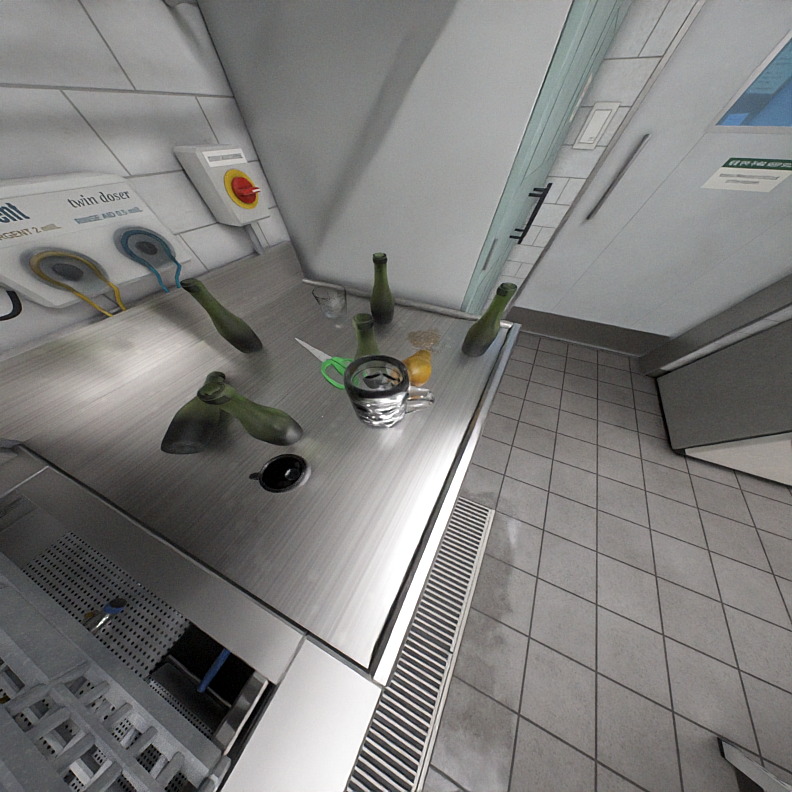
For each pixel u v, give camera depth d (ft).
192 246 1.620
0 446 1.299
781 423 2.832
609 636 2.549
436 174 1.392
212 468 1.220
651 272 4.009
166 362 1.736
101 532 1.031
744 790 1.969
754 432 3.023
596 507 3.389
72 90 1.005
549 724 2.178
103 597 1.236
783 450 2.858
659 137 2.840
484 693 2.293
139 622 1.176
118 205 1.084
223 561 0.967
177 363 1.730
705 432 3.553
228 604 0.882
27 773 0.509
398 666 2.401
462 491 3.524
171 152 1.332
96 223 1.054
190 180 1.455
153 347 1.638
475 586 2.814
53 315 1.244
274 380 1.624
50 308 1.225
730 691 2.309
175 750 0.644
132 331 1.498
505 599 2.740
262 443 1.313
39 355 1.219
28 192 0.888
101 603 1.220
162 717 0.691
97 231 1.068
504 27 0.916
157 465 1.228
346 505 1.107
